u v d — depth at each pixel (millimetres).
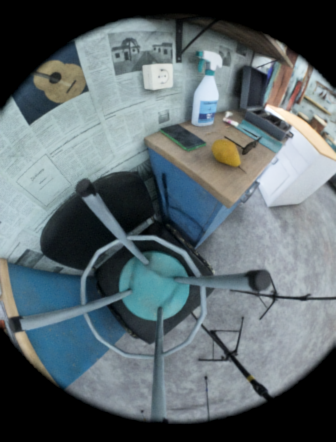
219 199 286
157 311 433
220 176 289
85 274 238
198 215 444
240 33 107
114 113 242
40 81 74
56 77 91
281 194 982
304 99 1074
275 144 377
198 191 352
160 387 97
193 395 449
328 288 753
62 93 125
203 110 341
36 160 175
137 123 309
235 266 947
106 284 484
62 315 144
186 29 119
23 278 239
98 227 401
